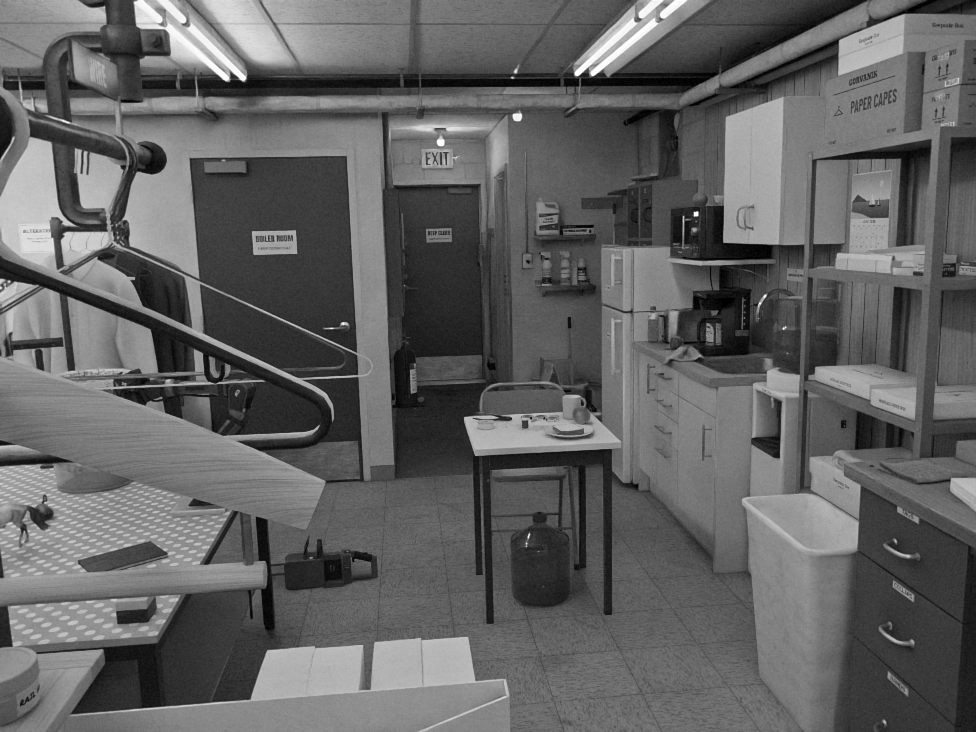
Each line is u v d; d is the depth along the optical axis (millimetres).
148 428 319
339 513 4750
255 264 5060
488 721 940
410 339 8697
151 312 553
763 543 2752
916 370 3153
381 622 3411
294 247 5068
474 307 8718
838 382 3013
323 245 5087
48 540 2393
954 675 1968
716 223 4274
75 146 671
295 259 5082
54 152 814
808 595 2471
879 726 2265
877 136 2707
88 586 327
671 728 2645
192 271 5021
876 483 2202
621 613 3438
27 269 520
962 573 1924
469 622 3392
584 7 3433
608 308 5223
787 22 3781
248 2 3242
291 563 3721
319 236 5076
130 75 805
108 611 1928
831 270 2987
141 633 1817
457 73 4821
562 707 2775
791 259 4131
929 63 2479
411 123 7006
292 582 3736
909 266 2862
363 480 5371
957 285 2400
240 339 5123
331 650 1560
